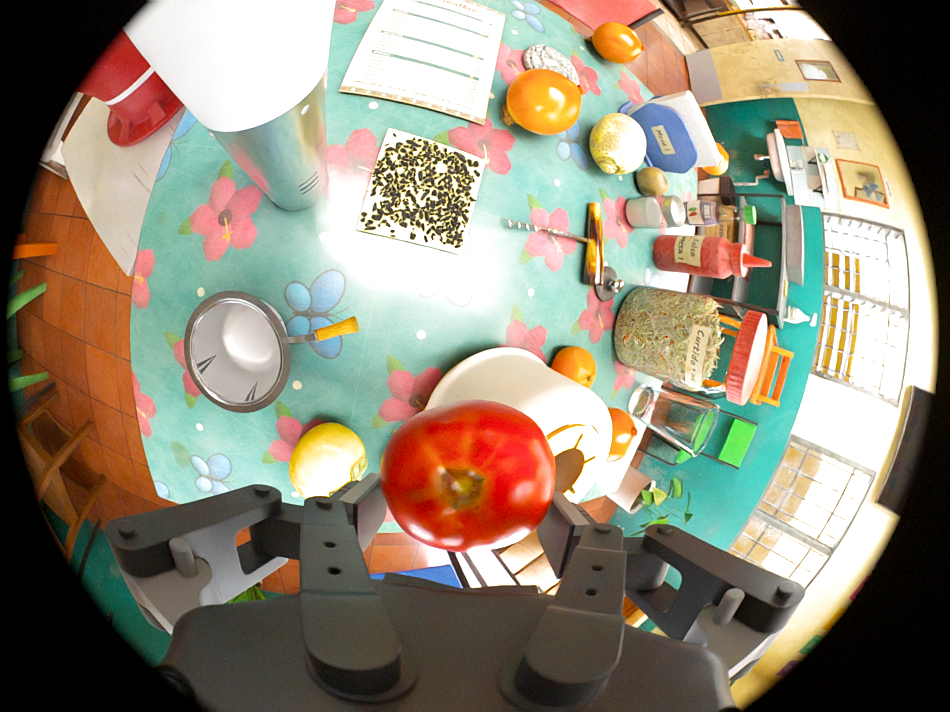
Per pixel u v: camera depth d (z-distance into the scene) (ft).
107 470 1.569
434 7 0.633
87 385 1.412
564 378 0.764
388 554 4.042
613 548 0.185
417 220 0.826
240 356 0.706
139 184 0.535
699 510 4.838
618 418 1.178
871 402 1.515
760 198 4.519
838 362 4.147
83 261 1.177
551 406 0.642
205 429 0.676
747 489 3.945
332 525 0.167
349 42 0.586
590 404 0.688
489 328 1.038
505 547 5.225
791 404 3.565
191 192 0.525
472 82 0.793
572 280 1.151
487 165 0.903
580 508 0.318
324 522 0.191
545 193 1.017
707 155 0.931
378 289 0.855
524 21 0.785
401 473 0.285
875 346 2.563
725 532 3.968
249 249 0.663
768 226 4.399
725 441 4.704
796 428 3.300
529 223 1.016
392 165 0.755
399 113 0.742
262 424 0.770
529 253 1.042
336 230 0.764
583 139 1.038
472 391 0.781
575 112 0.749
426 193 0.816
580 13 1.175
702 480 5.086
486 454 0.288
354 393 0.887
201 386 0.506
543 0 2.896
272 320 0.568
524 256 1.036
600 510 6.535
